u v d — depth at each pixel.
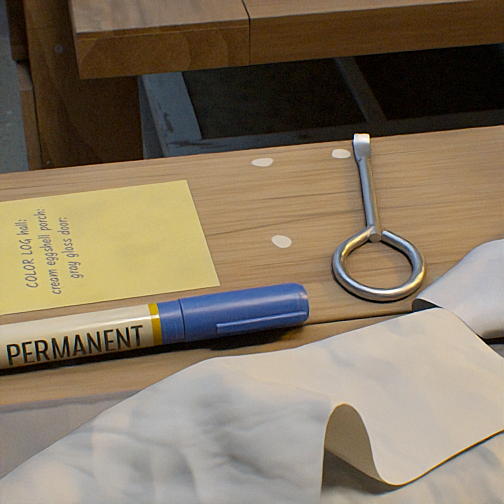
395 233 0.531
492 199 0.551
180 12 0.838
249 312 0.469
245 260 0.517
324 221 0.538
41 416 0.444
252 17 0.832
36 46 1.075
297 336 0.479
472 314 0.466
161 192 0.555
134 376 0.462
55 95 1.093
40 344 0.457
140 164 0.574
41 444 0.433
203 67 0.846
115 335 0.461
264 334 0.480
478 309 0.467
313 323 0.488
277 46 0.847
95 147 1.116
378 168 0.570
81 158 1.117
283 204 0.548
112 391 0.455
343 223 0.537
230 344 0.476
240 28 0.834
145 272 0.510
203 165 0.573
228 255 0.519
